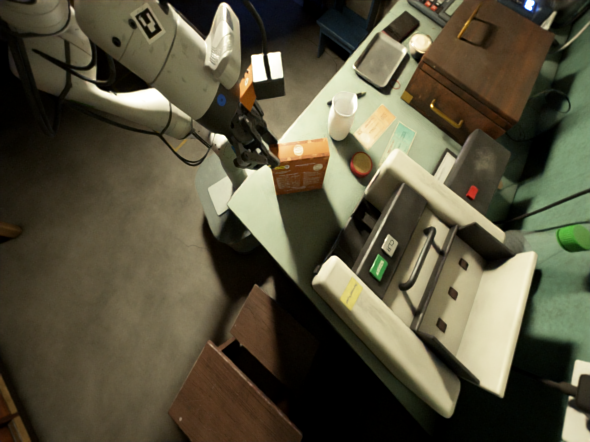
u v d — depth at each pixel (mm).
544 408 254
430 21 713
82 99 335
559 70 652
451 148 547
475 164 421
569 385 210
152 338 1039
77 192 1265
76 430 917
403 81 617
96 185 1284
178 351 1026
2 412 832
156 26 169
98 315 1061
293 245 449
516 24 539
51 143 1364
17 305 1061
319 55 1703
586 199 351
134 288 1108
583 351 252
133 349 1021
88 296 1087
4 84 1500
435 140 553
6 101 1454
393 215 323
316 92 1598
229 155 724
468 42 508
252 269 1164
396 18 695
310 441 749
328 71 1674
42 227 1190
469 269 312
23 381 964
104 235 1190
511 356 219
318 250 448
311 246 450
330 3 1714
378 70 622
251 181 493
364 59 634
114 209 1240
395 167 346
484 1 565
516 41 517
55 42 289
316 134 544
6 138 1362
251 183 491
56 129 285
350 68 625
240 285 1135
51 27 205
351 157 526
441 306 294
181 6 1853
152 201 1266
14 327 1030
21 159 1319
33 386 959
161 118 462
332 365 977
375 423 502
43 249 1152
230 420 555
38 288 1089
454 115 517
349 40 1428
